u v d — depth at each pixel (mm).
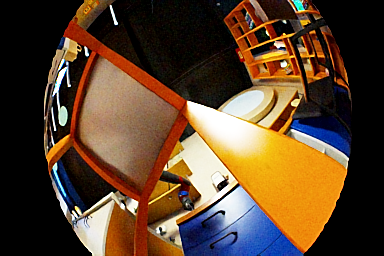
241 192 594
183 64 2712
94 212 420
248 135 75
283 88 1837
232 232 393
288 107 1098
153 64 2246
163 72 2331
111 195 477
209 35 2720
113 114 317
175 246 660
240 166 69
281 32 2827
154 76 2595
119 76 303
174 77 2406
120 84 309
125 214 488
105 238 208
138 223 243
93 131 300
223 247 367
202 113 175
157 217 1118
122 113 326
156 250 462
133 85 322
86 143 294
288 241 182
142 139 356
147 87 306
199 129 157
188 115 242
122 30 1858
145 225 254
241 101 2270
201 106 194
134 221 517
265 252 223
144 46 2114
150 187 355
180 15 2430
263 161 55
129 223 463
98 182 2246
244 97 2338
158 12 2261
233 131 92
